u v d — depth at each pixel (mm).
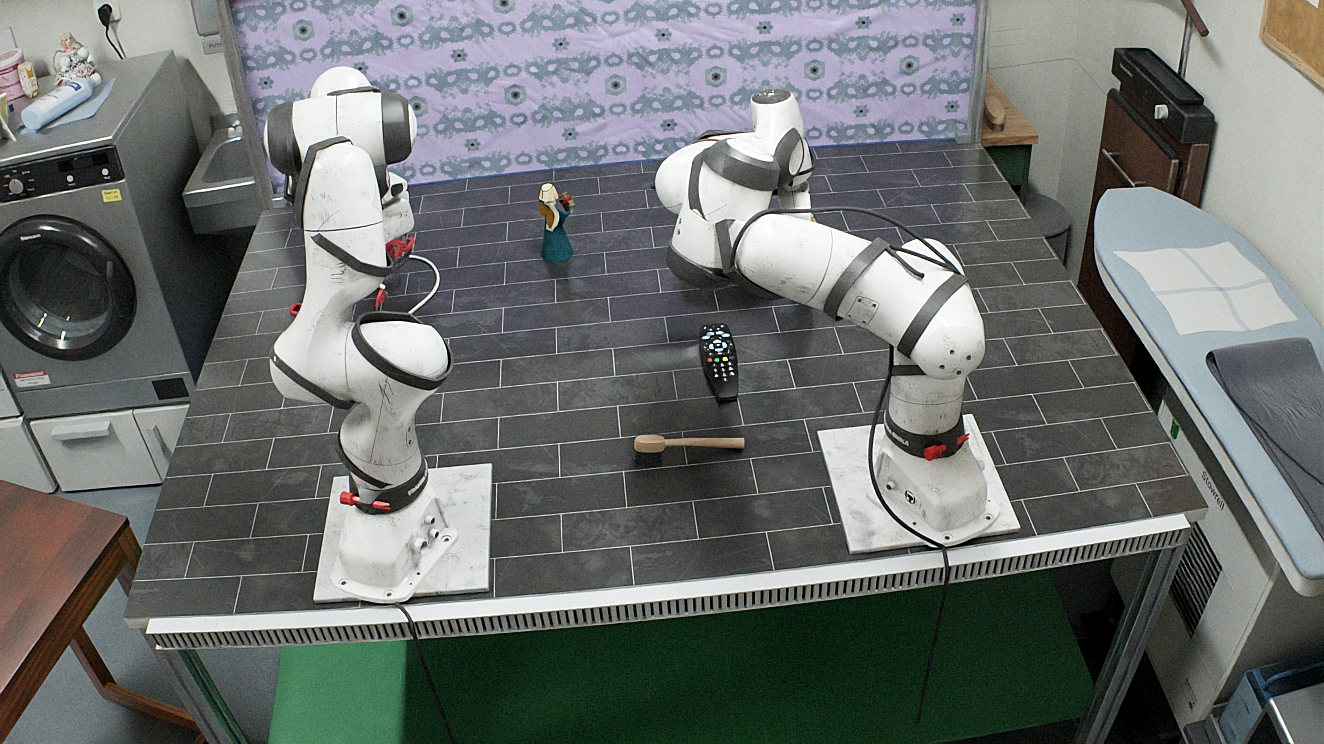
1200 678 2017
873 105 2627
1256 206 2352
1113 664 1973
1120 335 2957
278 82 2446
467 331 2170
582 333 2144
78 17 2847
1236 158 2411
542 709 2246
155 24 2905
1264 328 2035
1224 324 2051
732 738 2168
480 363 2088
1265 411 1819
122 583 2092
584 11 2423
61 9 2822
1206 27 2284
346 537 1633
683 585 1648
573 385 2023
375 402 1515
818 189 2525
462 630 1637
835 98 2608
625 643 2375
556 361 2080
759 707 2224
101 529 1980
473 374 2063
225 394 2057
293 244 2476
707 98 2583
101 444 3042
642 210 2490
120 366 2881
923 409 1616
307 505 1811
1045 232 3333
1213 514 1951
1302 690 1712
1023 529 1684
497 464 1870
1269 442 1771
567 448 1893
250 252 2464
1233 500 1870
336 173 1425
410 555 1650
